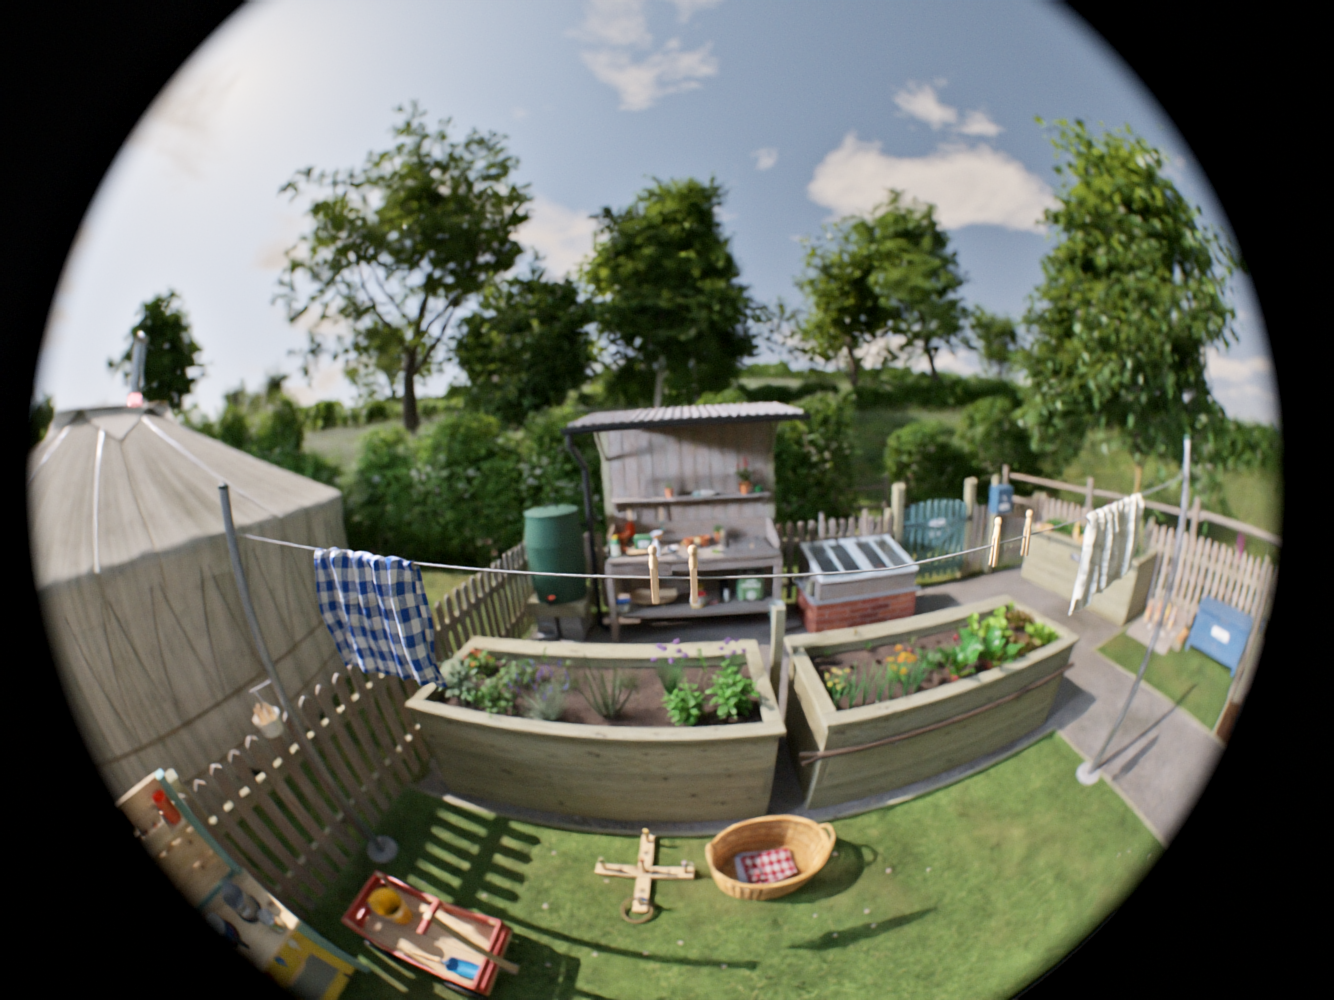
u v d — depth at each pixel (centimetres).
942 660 160.0
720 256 857.0
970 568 374.3
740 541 357.3
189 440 175.4
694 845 127.8
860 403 1727.2
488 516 560.6
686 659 199.3
